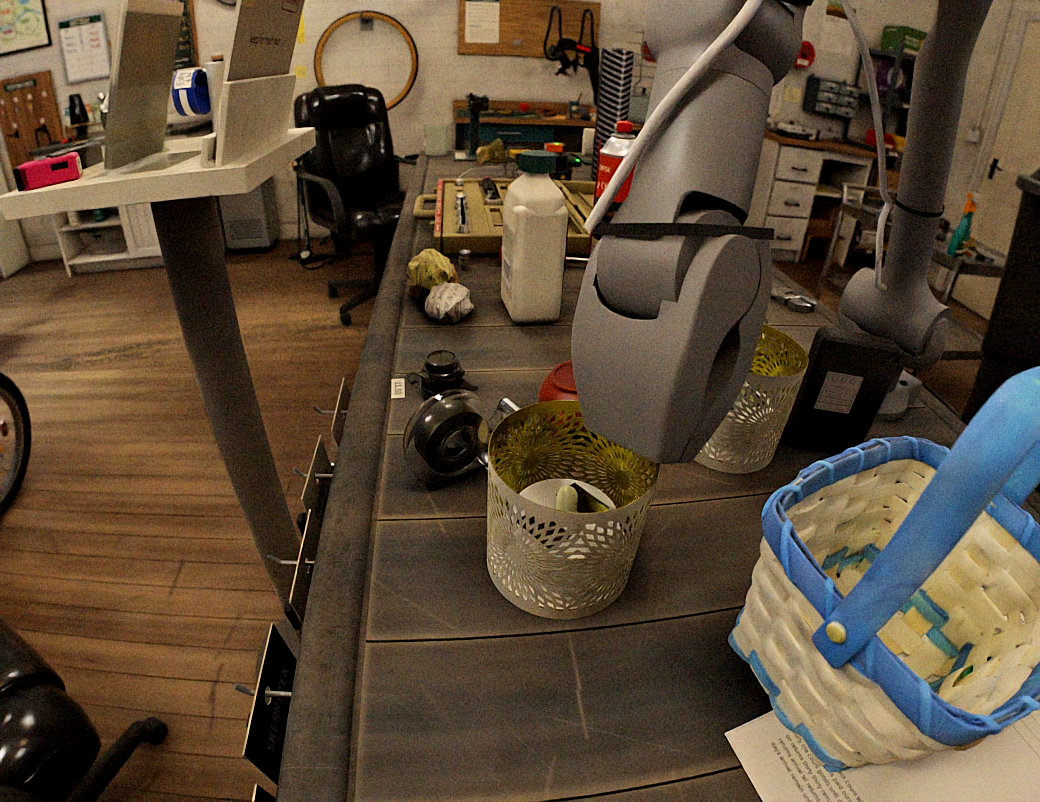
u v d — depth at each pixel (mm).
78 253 3163
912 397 532
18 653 546
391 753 243
